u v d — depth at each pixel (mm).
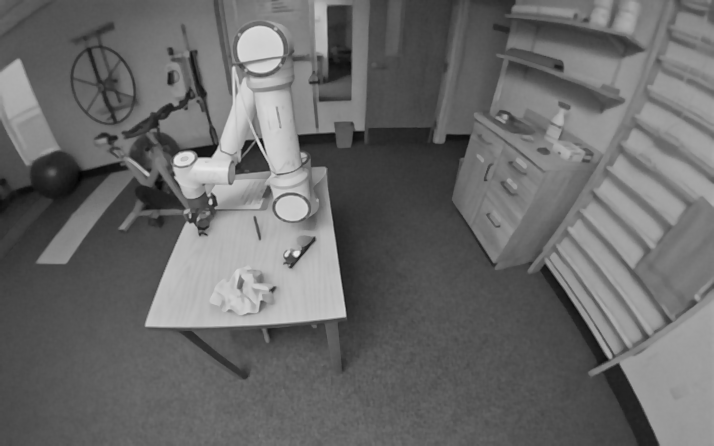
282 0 1922
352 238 1870
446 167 2719
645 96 676
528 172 1176
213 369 1108
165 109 1346
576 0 885
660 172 664
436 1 1986
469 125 3213
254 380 1092
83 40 1512
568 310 1329
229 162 672
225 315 603
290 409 999
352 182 2435
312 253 778
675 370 557
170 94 2301
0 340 826
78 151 2364
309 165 815
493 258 1560
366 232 1920
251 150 2990
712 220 436
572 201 1260
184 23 1841
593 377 985
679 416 450
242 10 1910
